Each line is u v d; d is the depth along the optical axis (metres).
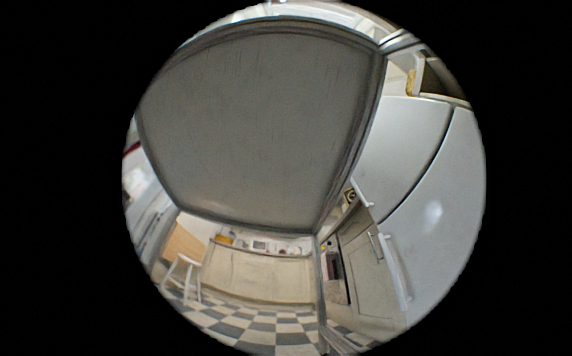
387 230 0.310
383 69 0.138
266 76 0.192
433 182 0.164
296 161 0.369
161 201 0.863
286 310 0.733
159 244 0.224
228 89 0.195
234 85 0.192
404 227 0.240
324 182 0.434
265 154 0.346
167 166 0.312
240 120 0.264
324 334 0.141
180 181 0.390
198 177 0.384
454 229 0.073
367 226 0.481
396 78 0.559
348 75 0.193
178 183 0.398
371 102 0.208
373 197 0.430
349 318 0.267
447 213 0.106
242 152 0.333
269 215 0.574
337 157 0.364
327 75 0.198
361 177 0.542
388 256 0.222
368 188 0.474
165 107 0.137
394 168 0.326
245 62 0.152
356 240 0.537
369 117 0.240
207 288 0.613
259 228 0.643
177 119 0.196
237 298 0.696
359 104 0.243
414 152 0.234
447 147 0.112
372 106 0.219
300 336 0.218
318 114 0.273
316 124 0.292
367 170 0.497
